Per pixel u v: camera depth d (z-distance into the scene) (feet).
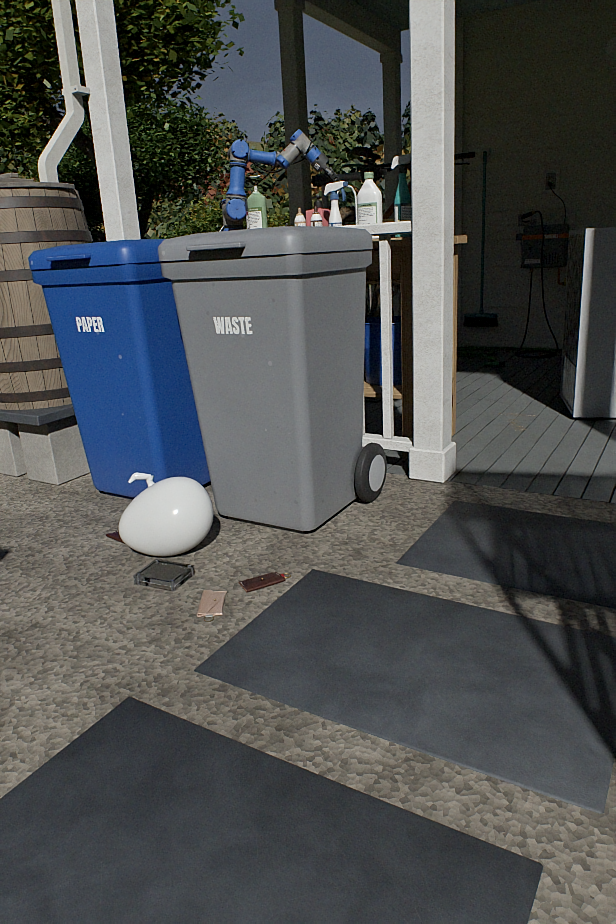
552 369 13.780
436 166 6.592
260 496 6.445
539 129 14.905
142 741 3.752
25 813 3.281
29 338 7.762
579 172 14.743
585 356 9.522
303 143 9.033
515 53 14.689
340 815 3.181
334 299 5.964
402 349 7.991
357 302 6.375
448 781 3.365
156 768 3.544
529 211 15.559
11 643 4.835
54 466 8.175
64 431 8.240
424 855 2.938
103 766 3.576
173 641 4.759
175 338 6.959
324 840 3.047
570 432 9.268
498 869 2.845
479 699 3.944
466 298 16.958
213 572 5.771
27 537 6.735
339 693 4.076
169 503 5.853
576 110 14.403
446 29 6.243
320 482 6.295
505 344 16.769
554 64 14.355
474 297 16.845
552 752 3.492
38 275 6.861
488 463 8.169
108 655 4.628
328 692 4.091
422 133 6.566
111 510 7.346
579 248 9.493
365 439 8.068
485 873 2.831
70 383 7.318
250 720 3.902
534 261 15.236
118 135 8.748
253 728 3.833
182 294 6.019
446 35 6.259
